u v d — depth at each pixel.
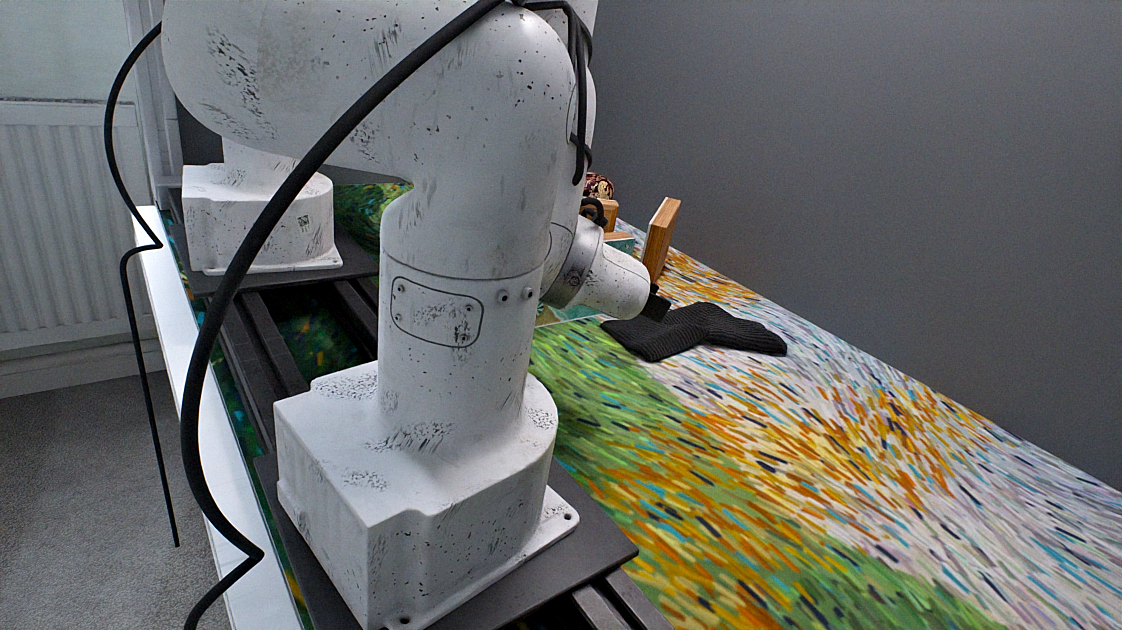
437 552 0.279
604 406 0.567
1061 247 0.585
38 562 1.065
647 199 1.029
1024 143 0.596
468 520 0.286
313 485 0.293
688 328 0.692
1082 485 0.577
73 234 1.298
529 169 0.242
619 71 1.035
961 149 0.641
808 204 0.793
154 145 0.796
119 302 1.410
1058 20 0.559
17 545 1.087
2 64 1.162
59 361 1.444
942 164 0.658
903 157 0.689
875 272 0.736
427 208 0.246
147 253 0.694
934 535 0.481
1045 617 0.423
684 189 0.960
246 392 0.457
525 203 0.250
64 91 1.235
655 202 1.015
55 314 1.347
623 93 1.035
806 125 0.778
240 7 0.220
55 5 1.168
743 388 0.636
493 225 0.247
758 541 0.445
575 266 0.447
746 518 0.465
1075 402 0.595
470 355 0.276
